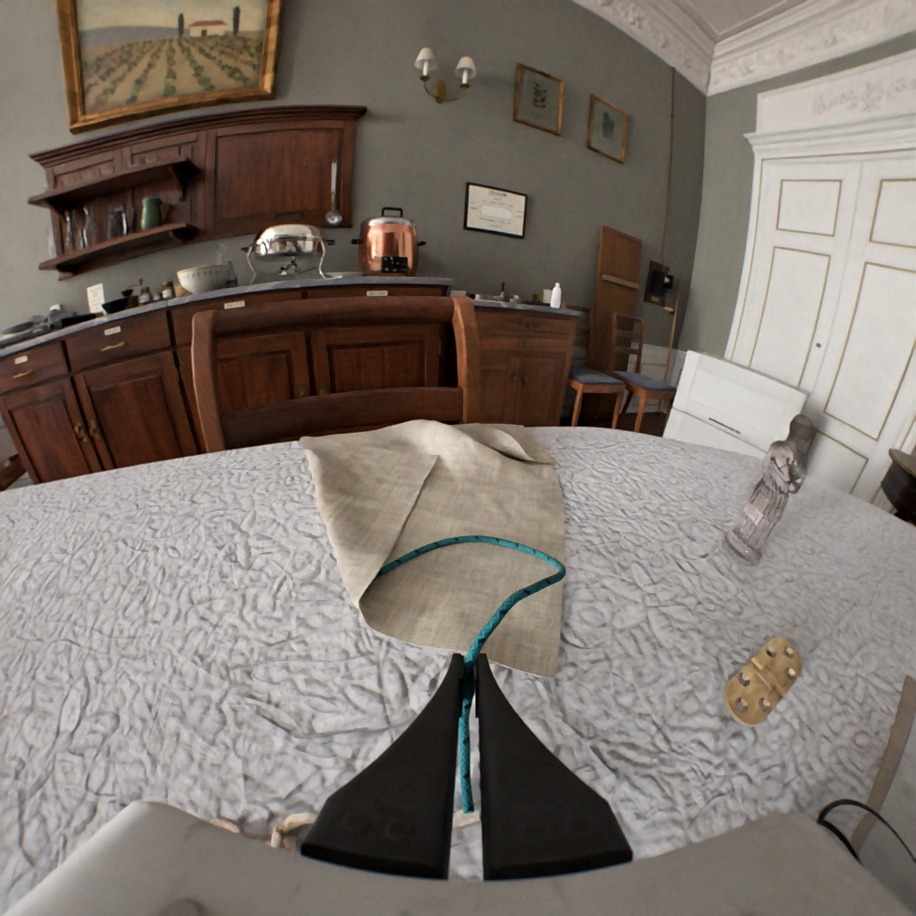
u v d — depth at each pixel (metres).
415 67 1.033
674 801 0.078
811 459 1.666
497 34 0.984
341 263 1.542
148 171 0.770
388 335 1.324
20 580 0.111
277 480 0.261
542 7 0.890
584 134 1.493
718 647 0.141
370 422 0.413
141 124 0.687
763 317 1.846
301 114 1.001
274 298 1.078
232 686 0.114
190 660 0.119
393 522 0.226
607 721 0.115
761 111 1.091
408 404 0.419
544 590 0.183
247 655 0.130
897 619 0.119
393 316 0.392
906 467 0.413
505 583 0.187
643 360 2.634
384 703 0.122
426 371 1.467
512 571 0.195
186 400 1.129
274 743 0.097
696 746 0.097
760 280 1.767
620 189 1.776
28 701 0.061
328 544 0.205
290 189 1.226
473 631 0.154
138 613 0.131
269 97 0.886
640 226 1.977
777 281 1.634
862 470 1.271
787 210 1.329
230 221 1.193
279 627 0.148
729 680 0.117
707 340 2.406
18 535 0.140
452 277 1.794
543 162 1.553
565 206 1.753
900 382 0.942
